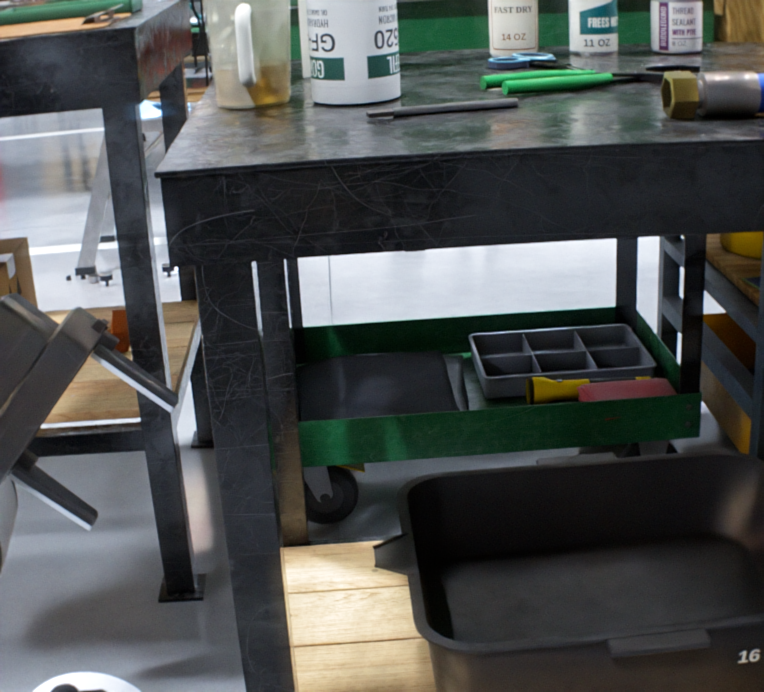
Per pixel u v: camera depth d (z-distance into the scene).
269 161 0.941
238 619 1.136
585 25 1.495
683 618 1.529
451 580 1.655
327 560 1.731
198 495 2.375
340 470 2.196
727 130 0.988
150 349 1.847
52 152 6.114
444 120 1.077
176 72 2.299
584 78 1.216
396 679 1.451
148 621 1.950
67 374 0.676
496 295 3.468
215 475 2.457
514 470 1.688
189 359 2.221
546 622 1.543
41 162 5.869
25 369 0.674
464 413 2.101
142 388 0.698
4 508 1.076
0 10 2.092
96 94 1.660
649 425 2.133
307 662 1.493
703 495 1.714
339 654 1.507
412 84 1.307
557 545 1.720
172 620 1.951
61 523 2.284
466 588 1.634
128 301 1.816
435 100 1.191
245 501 1.089
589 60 1.452
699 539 1.717
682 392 2.118
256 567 1.115
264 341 1.656
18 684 1.785
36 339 0.673
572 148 0.945
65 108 1.664
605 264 3.707
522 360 2.453
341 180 0.947
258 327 1.034
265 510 1.093
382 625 1.565
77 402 1.977
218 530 2.237
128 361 0.709
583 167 0.955
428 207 0.960
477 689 1.328
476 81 1.308
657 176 0.961
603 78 1.231
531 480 1.691
